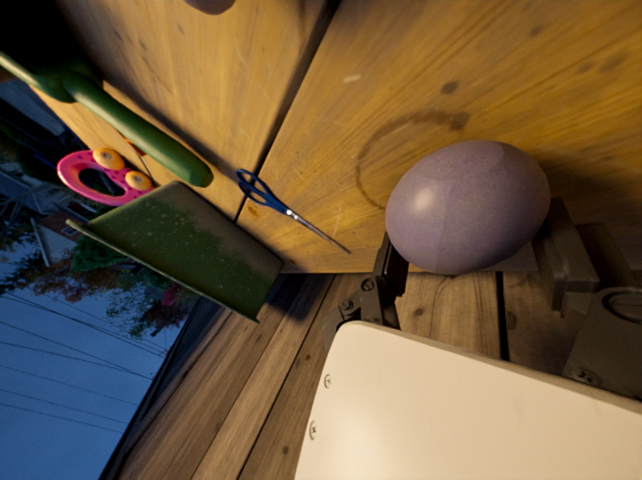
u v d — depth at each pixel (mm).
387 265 98
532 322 139
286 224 237
